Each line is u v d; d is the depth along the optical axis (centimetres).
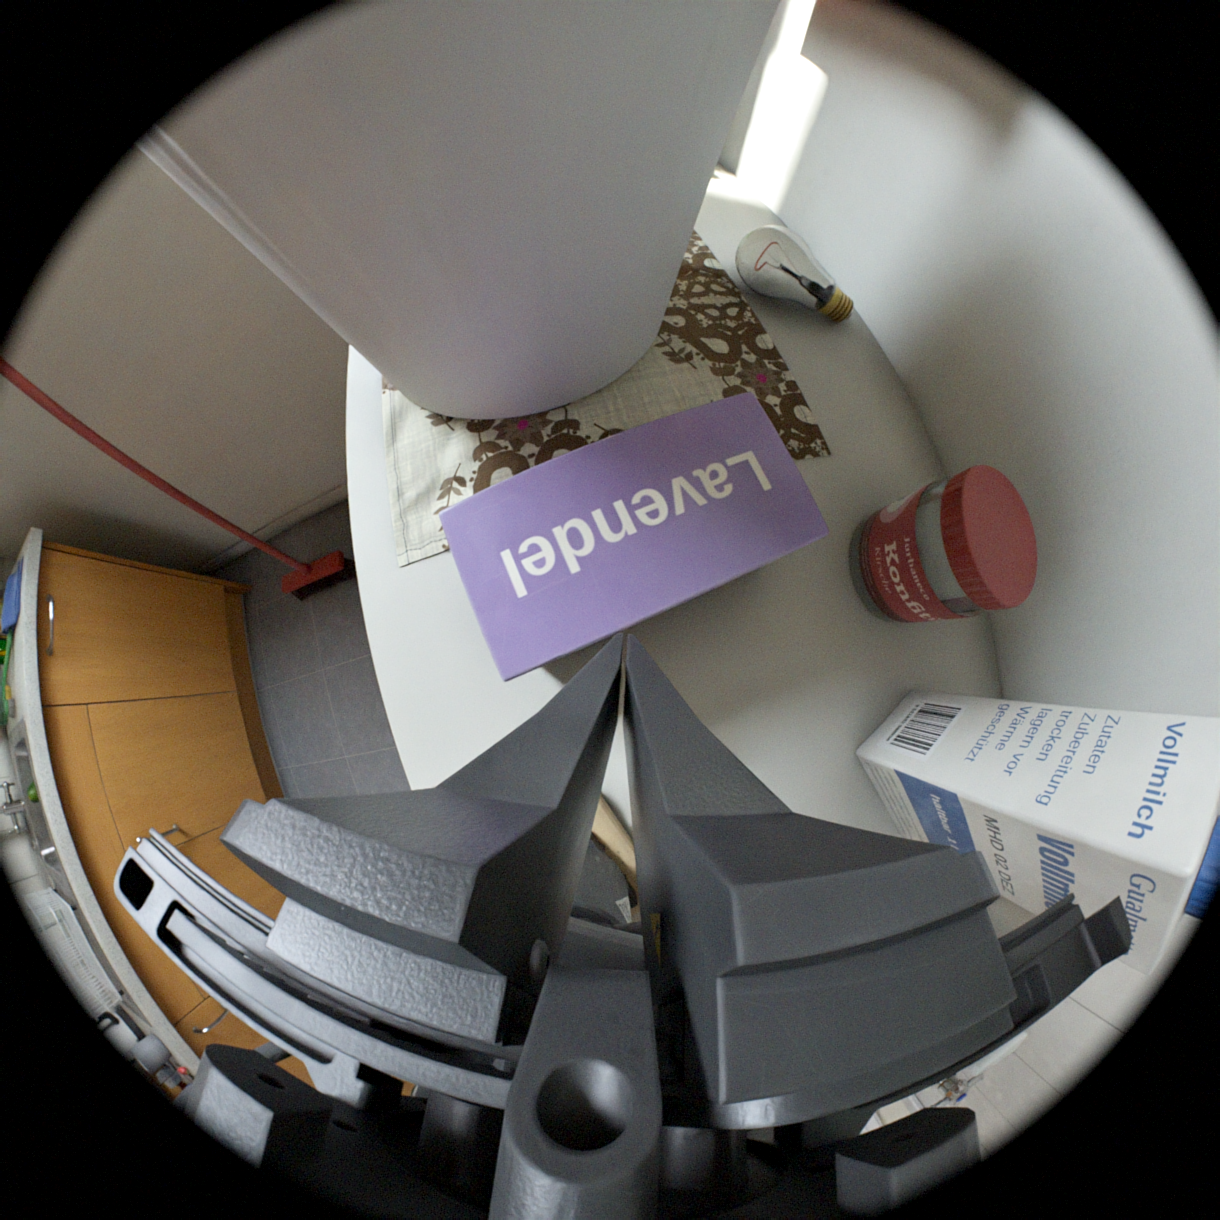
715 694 20.0
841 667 20.3
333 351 56.7
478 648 20.0
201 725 70.7
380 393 21.4
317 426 75.2
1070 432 10.7
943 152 7.2
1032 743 9.3
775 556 13.2
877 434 21.9
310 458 85.2
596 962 7.4
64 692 26.8
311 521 111.1
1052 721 9.1
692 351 21.9
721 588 20.6
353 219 5.8
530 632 12.8
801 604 20.6
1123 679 9.6
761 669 20.2
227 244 22.4
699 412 13.6
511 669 12.7
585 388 20.0
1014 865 8.4
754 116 16.9
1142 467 6.6
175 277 20.2
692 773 5.0
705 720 19.9
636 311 15.5
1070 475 11.7
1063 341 8.6
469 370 15.3
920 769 14.2
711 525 13.2
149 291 18.1
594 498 13.2
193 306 27.2
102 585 42.8
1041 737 9.1
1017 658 18.8
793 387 21.9
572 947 7.7
